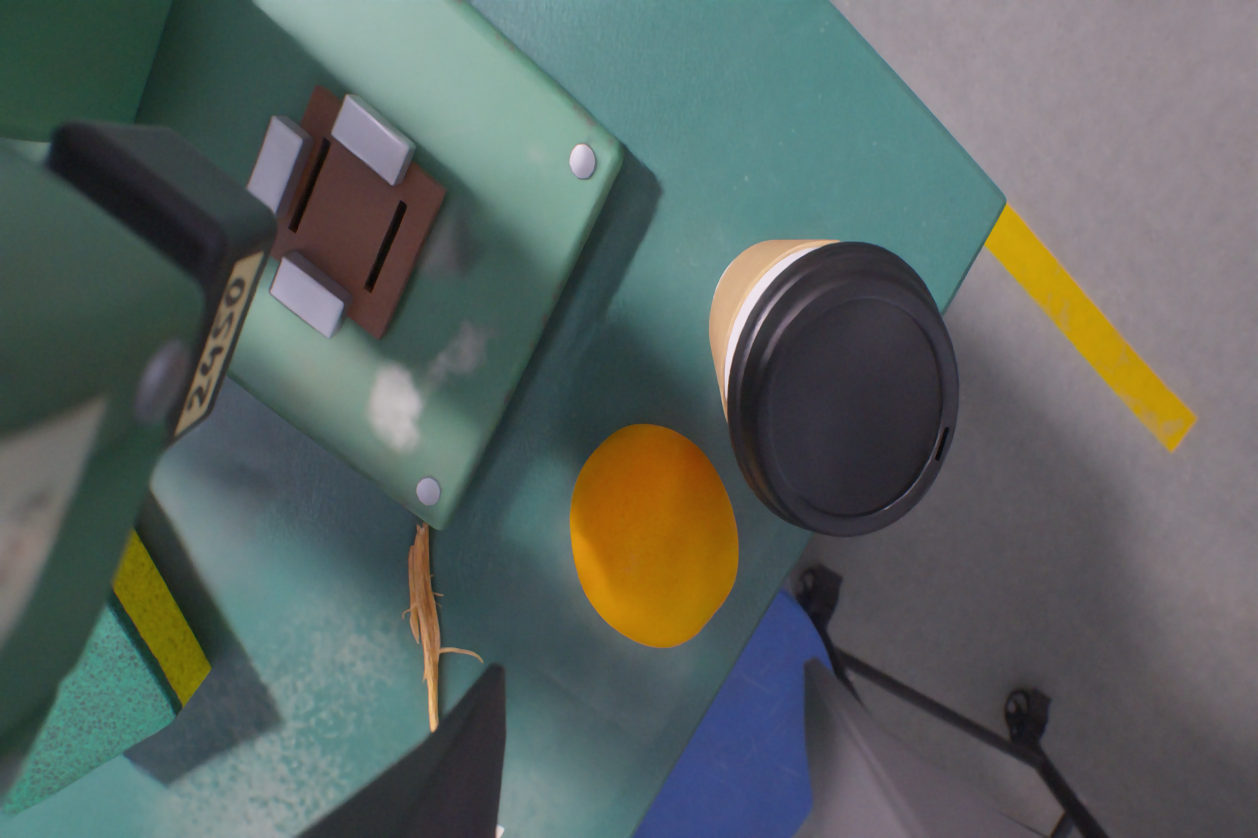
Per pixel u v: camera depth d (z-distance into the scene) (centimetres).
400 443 27.0
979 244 28.9
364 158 22.6
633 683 32.8
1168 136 104.7
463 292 25.8
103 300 6.2
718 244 28.1
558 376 28.9
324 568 30.2
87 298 6.1
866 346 18.5
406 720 32.4
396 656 31.5
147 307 6.6
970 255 28.9
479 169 24.8
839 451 19.2
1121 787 136.1
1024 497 118.1
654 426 26.7
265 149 22.2
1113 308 110.9
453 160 24.7
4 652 6.9
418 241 24.5
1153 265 109.6
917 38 98.7
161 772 32.1
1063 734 131.6
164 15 22.2
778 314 18.4
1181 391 115.5
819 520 19.4
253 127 23.9
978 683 126.8
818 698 12.3
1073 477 117.9
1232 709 132.6
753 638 67.6
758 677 68.8
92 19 19.9
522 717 32.8
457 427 27.0
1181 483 119.9
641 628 25.0
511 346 26.4
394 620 31.1
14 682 7.4
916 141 27.6
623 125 26.7
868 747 10.3
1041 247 107.5
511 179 25.0
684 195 27.5
